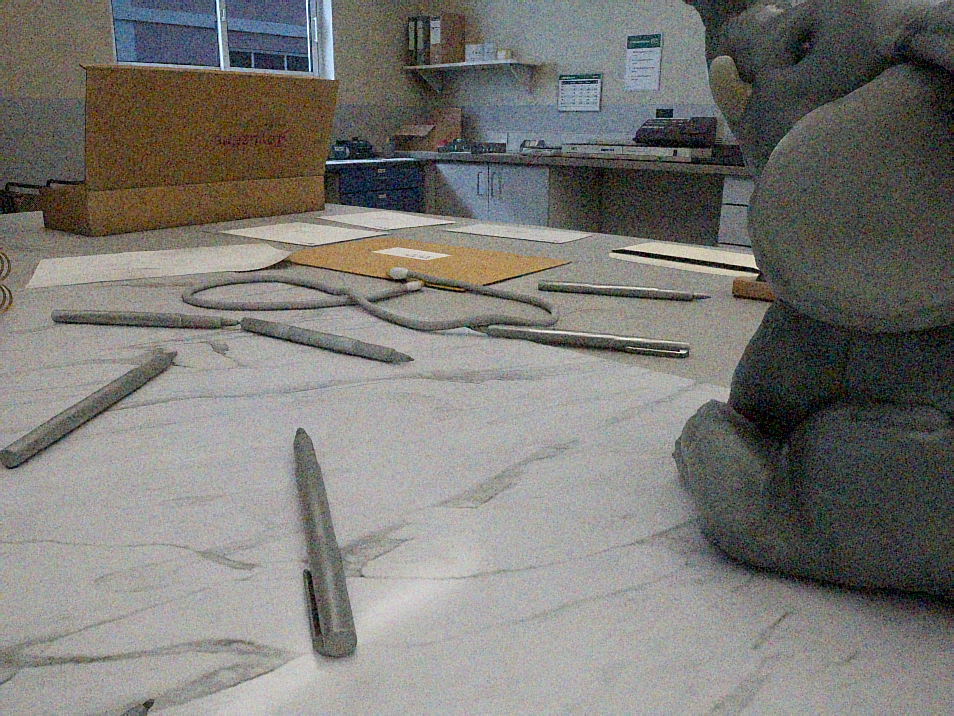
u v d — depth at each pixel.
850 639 0.229
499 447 0.371
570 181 4.038
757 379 0.273
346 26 4.440
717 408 0.267
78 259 0.901
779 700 0.204
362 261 0.875
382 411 0.416
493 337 0.566
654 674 0.215
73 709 0.197
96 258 0.907
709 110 3.827
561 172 3.951
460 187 4.290
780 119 0.253
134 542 0.280
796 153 0.233
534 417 0.410
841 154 0.222
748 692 0.207
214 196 1.245
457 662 0.220
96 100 1.013
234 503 0.312
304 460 0.330
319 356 0.515
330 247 0.978
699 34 3.762
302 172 1.383
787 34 0.268
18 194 2.721
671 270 0.859
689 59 3.830
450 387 0.456
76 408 0.386
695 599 0.250
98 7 3.308
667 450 0.369
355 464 0.350
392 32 4.735
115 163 1.084
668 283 0.785
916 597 0.249
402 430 0.391
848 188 0.221
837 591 0.254
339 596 0.233
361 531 0.292
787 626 0.236
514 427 0.396
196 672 0.213
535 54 4.443
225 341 0.549
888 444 0.224
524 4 4.408
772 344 0.266
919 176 0.209
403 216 1.344
